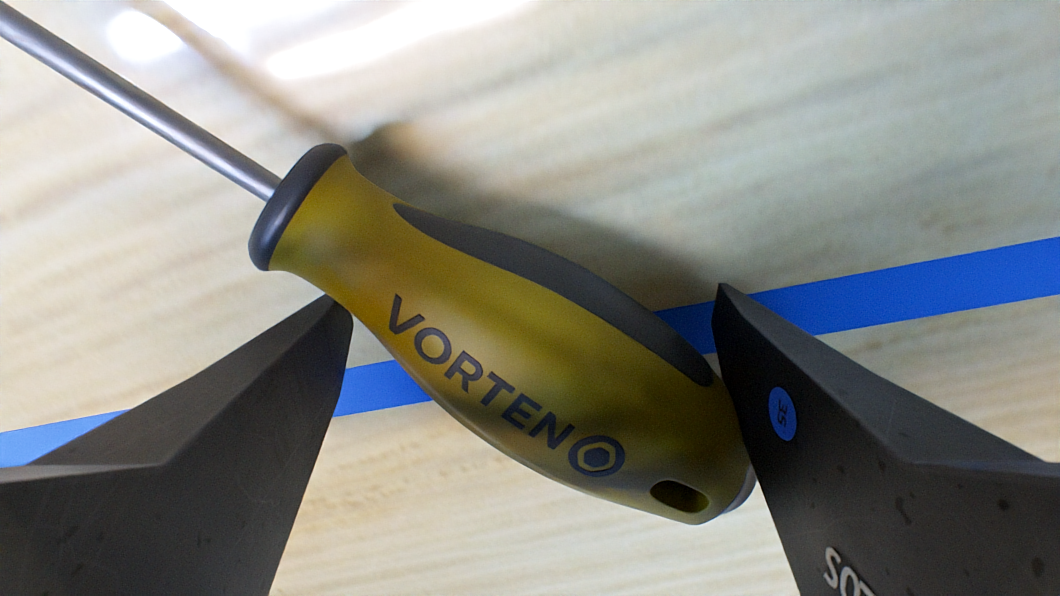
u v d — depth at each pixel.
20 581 0.055
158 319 0.145
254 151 0.124
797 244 0.123
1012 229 0.118
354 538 0.175
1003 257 0.121
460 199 0.125
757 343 0.106
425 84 0.115
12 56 0.119
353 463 0.161
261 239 0.098
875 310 0.128
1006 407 0.137
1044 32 0.103
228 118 0.121
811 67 0.108
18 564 0.055
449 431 0.153
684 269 0.128
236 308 0.142
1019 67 0.105
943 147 0.112
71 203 0.133
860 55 0.106
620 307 0.109
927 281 0.124
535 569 0.174
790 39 0.106
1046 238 0.118
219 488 0.084
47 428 0.164
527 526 0.166
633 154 0.118
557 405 0.102
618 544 0.167
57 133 0.126
